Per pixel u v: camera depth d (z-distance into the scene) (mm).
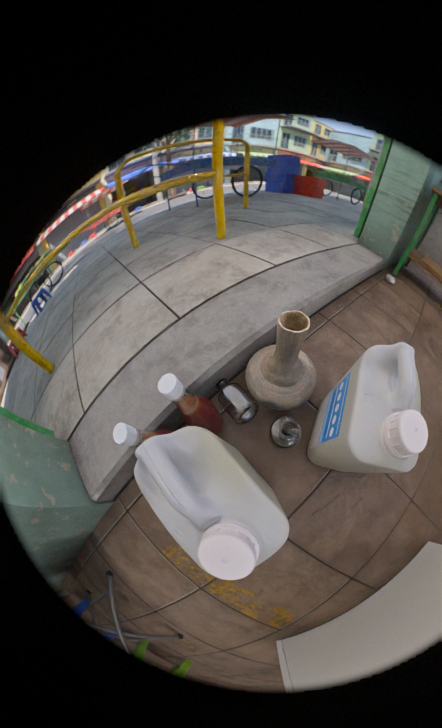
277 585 306
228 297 459
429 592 139
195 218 850
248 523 159
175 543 325
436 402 519
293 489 403
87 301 472
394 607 172
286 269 532
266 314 443
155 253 594
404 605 156
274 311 449
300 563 335
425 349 609
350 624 190
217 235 610
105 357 374
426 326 675
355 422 217
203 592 275
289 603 281
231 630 214
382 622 139
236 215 843
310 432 452
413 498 401
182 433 185
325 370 515
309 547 352
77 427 296
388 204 390
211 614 240
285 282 501
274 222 771
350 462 232
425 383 543
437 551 264
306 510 386
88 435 296
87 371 354
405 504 395
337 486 410
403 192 250
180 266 529
